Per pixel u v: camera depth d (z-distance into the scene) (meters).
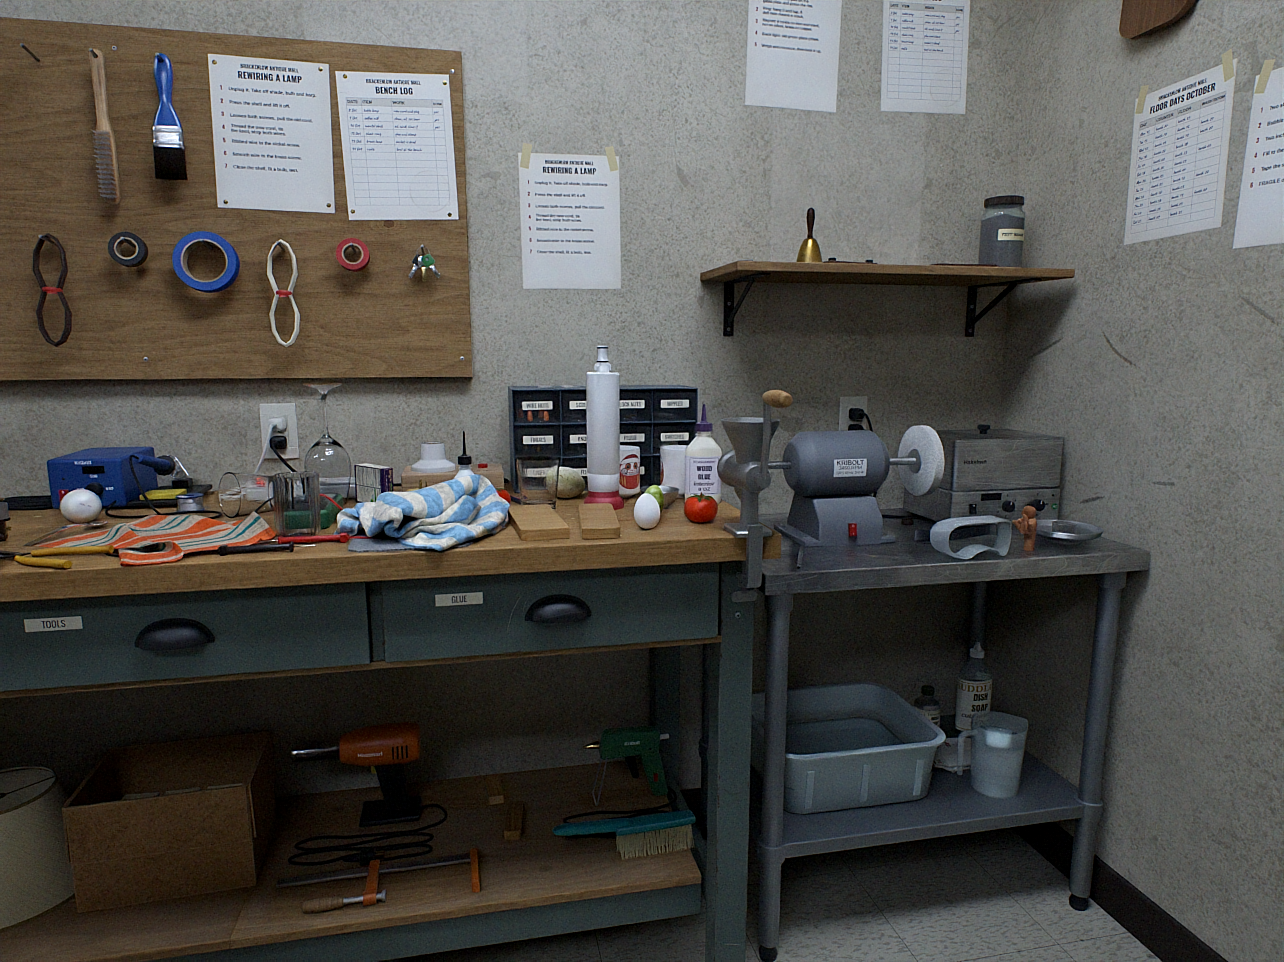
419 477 1.589
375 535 1.250
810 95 1.801
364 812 1.687
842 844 1.572
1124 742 1.670
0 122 1.472
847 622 2.038
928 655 2.104
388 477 1.492
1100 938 1.646
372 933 1.398
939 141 1.882
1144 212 1.575
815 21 1.776
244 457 1.680
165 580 1.097
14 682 1.111
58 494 1.443
